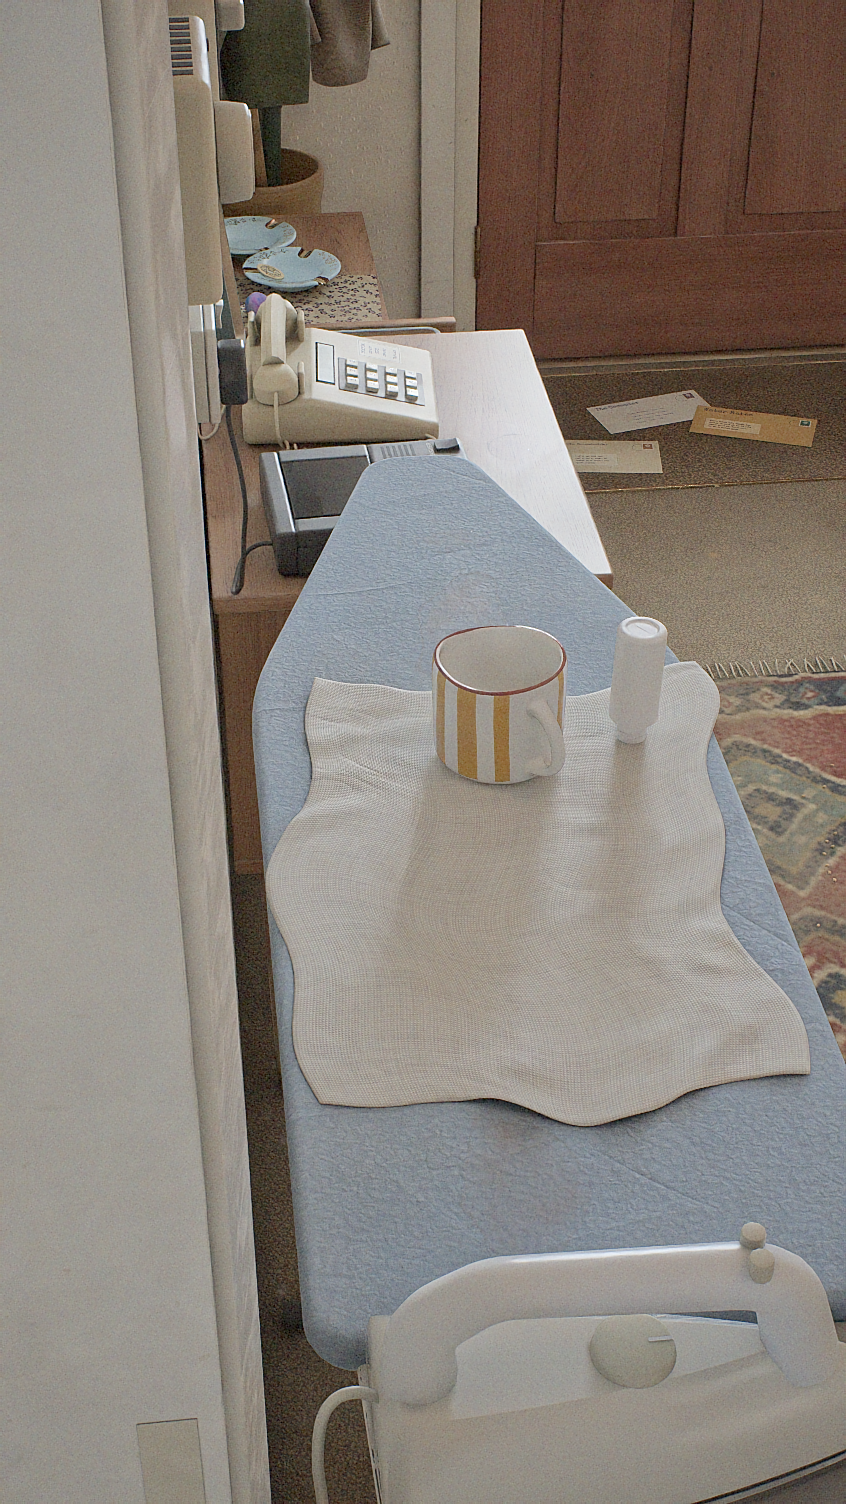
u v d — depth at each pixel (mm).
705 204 3850
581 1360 1000
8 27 510
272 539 2036
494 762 1455
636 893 1375
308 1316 1101
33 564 598
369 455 2114
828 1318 993
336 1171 1179
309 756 1503
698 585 3349
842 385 3930
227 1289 800
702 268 3923
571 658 1609
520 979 1309
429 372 2322
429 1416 974
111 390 569
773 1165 1183
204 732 675
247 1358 850
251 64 2762
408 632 1638
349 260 3307
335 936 1342
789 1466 1024
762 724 3025
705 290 3950
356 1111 1217
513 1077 1236
